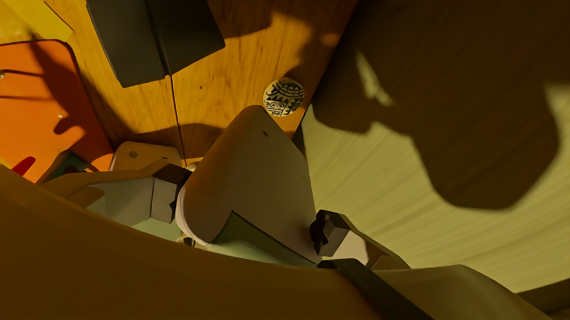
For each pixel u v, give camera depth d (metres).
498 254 0.067
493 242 0.071
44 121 0.087
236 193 0.054
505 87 0.062
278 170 0.092
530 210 0.054
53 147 0.107
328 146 0.218
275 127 0.128
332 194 0.219
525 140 0.056
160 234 0.130
